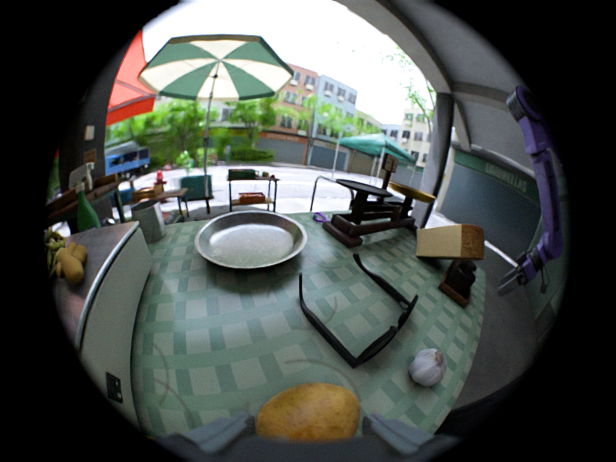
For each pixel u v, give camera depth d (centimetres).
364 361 12.5
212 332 13.4
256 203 213.7
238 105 833.1
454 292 21.1
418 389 8.2
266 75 135.9
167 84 87.1
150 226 22.5
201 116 772.7
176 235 28.5
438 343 13.5
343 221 37.8
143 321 10.2
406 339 15.2
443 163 187.2
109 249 7.7
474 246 20.5
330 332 15.2
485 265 184.7
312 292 22.4
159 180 207.6
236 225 36.0
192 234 30.3
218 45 56.1
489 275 151.9
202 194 264.1
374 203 44.6
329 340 14.7
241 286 21.0
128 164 426.2
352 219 40.5
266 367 11.5
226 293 19.2
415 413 5.4
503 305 82.6
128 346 5.4
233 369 10.3
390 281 26.4
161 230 25.8
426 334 15.4
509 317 60.2
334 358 13.3
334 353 13.9
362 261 31.4
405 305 20.1
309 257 30.4
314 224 45.0
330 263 29.5
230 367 10.4
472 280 18.8
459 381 6.6
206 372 9.0
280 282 23.2
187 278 19.4
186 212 182.6
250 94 188.4
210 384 8.0
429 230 32.8
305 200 346.2
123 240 10.1
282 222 38.0
